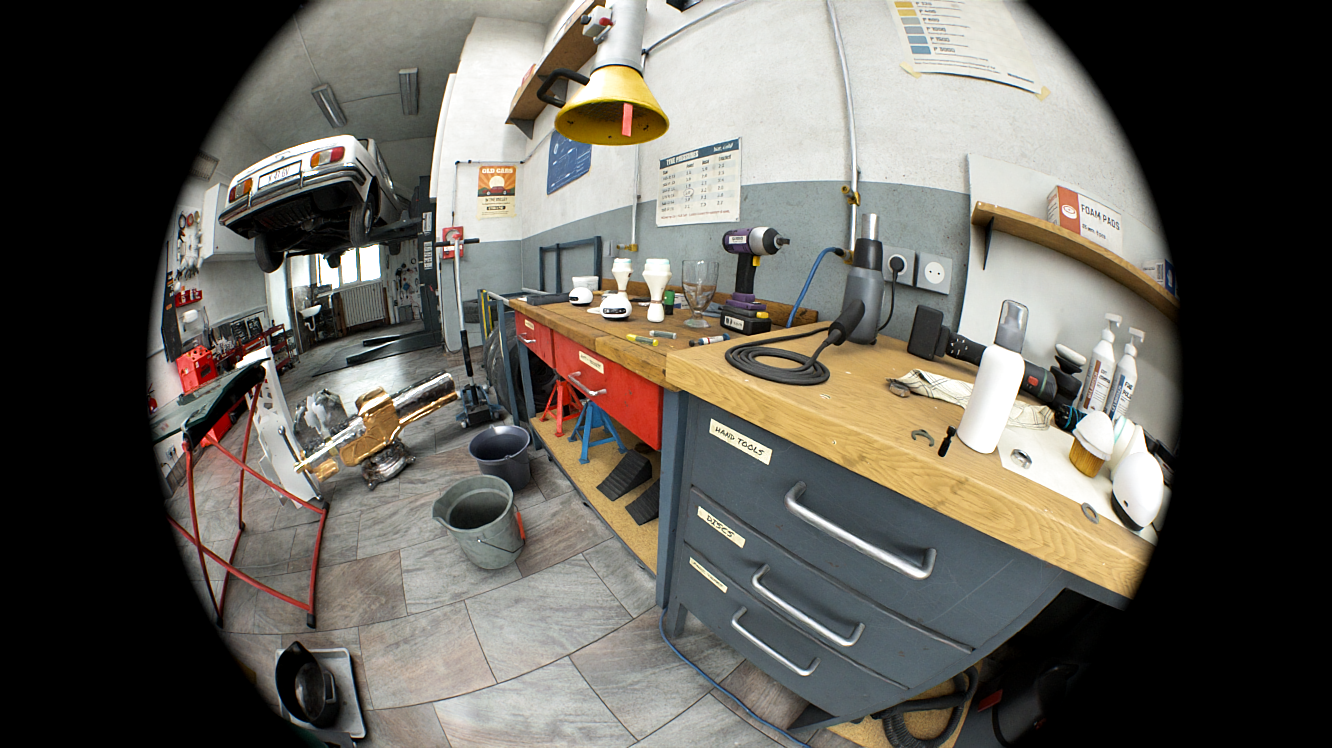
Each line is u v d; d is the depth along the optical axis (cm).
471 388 164.5
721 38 65.0
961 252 42.4
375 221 220.1
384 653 35.2
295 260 251.2
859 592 23.9
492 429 135.7
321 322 366.3
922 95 32.4
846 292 49.4
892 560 17.2
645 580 90.0
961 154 32.8
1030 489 10.1
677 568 53.6
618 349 57.0
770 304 86.5
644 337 60.0
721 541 40.1
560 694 46.5
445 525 72.3
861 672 21.5
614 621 73.4
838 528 21.7
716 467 37.9
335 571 50.9
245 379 30.7
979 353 34.7
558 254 199.6
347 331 443.4
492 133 212.8
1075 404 20.6
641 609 78.6
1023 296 30.5
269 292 173.9
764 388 28.5
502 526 82.6
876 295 45.0
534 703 41.7
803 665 29.9
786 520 30.3
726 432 35.2
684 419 52.8
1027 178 19.9
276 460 55.1
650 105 49.4
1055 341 24.9
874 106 44.1
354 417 100.2
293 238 135.3
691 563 47.7
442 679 38.0
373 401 106.3
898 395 27.5
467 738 22.9
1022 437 16.6
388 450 116.2
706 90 80.3
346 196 141.0
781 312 84.2
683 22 71.6
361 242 190.1
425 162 402.1
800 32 45.3
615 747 32.9
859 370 35.2
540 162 213.9
